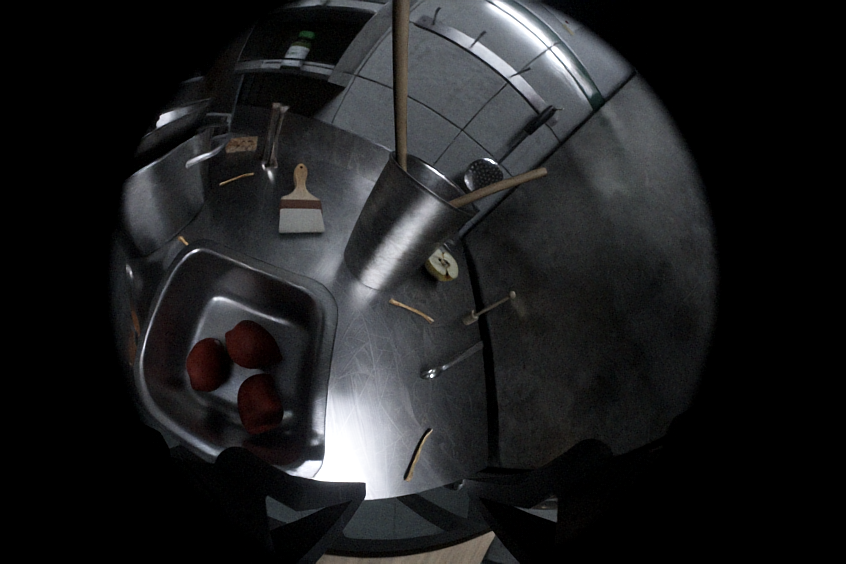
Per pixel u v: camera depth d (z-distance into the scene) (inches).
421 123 12.15
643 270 3.62
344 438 4.69
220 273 3.80
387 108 10.87
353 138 12.50
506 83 7.33
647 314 3.04
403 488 4.10
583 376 5.44
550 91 6.22
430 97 9.90
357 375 6.59
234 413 2.71
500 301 10.25
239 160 7.45
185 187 2.37
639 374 2.46
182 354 1.99
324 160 13.86
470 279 17.37
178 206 2.38
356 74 7.54
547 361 7.83
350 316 7.92
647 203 2.99
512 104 9.02
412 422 6.51
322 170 12.75
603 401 3.69
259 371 4.29
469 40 4.01
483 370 10.79
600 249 6.55
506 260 13.91
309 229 8.59
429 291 11.99
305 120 10.04
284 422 3.81
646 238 3.41
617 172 4.84
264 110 7.46
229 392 3.03
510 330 11.21
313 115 10.37
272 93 6.54
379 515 14.32
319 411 3.27
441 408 7.66
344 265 9.22
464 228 21.87
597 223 6.85
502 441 7.32
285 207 7.92
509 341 10.91
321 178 12.06
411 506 6.76
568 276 8.42
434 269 11.28
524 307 10.87
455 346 10.60
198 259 2.85
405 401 7.00
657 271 2.70
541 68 4.35
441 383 8.56
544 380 7.43
